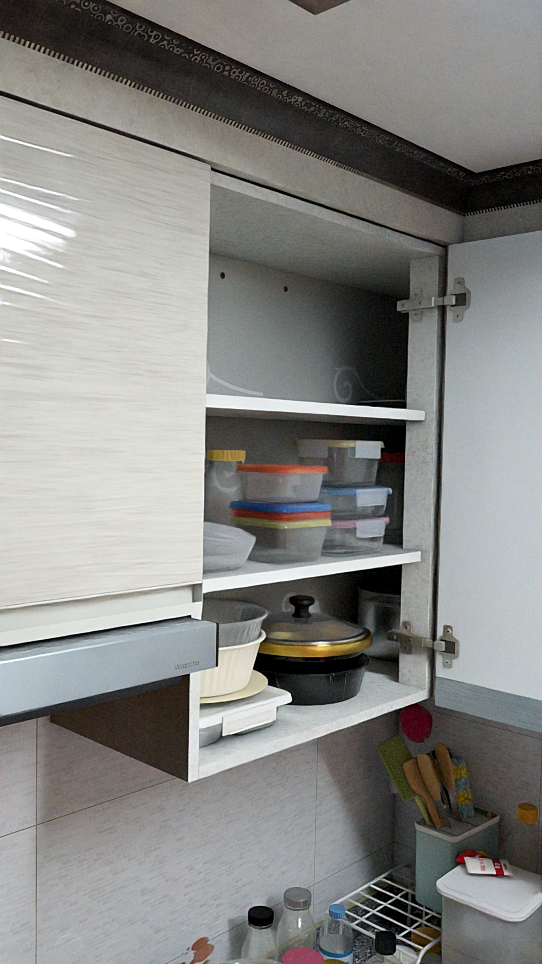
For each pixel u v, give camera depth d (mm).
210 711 1072
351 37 847
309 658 1235
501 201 1276
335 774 1657
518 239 1221
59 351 821
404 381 1730
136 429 891
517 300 1223
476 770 1675
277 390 1463
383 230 1214
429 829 1561
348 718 1202
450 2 774
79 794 1231
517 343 1224
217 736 1076
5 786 1144
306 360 1514
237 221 1143
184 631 910
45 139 800
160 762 1024
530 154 1172
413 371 1351
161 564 923
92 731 1119
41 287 804
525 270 1214
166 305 913
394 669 1461
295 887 1503
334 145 1079
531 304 1208
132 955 1313
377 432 1672
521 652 1224
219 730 1076
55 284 815
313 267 1429
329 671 1255
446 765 1635
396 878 1808
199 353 949
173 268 918
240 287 1391
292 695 1240
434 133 1104
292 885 1579
